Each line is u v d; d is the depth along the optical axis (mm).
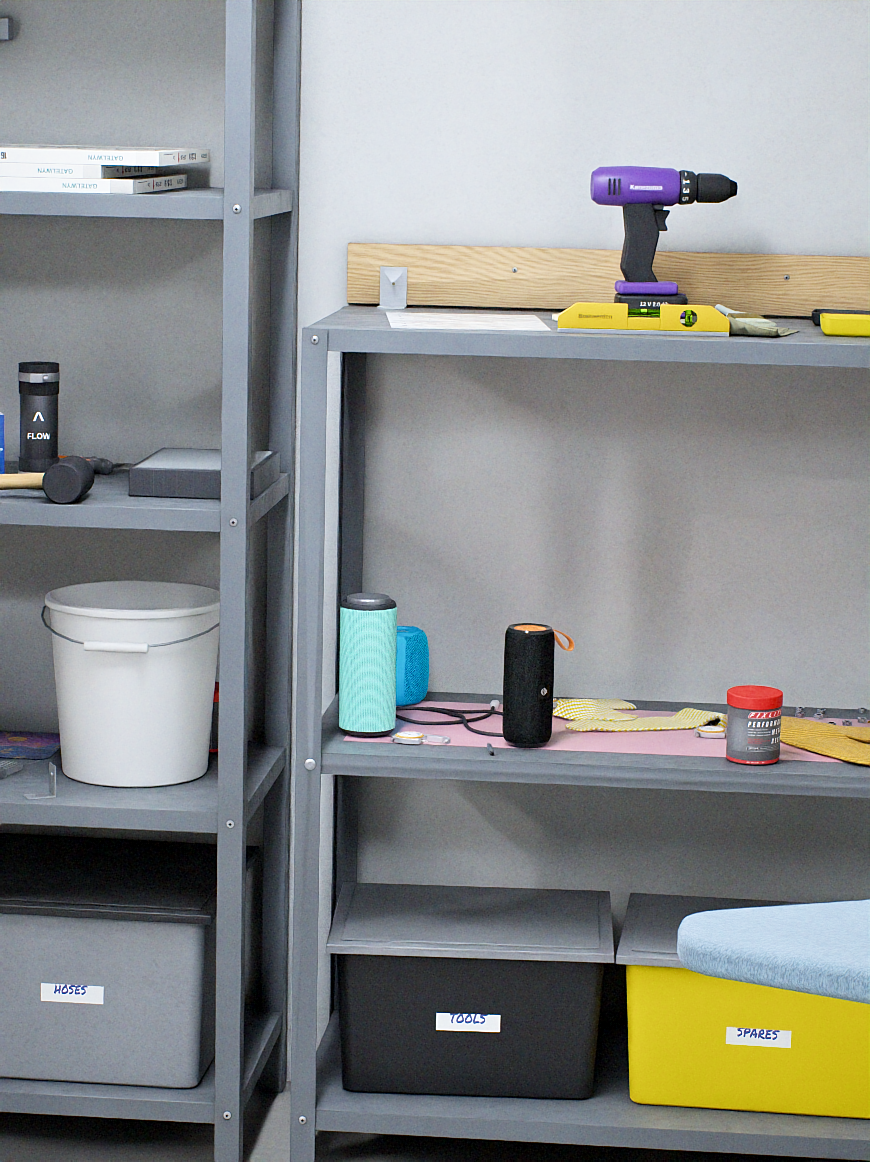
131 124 4174
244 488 3769
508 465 4205
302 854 3842
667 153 4108
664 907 4123
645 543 4205
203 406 4233
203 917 3898
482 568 4234
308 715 3809
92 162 3746
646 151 4110
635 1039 3931
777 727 3805
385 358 4196
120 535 4278
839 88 4070
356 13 4117
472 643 4254
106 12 4150
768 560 4191
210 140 4167
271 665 4232
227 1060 3903
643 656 4233
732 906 4136
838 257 4090
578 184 4127
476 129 4128
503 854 4303
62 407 4254
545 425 4190
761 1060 3912
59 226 4209
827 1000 3880
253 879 4347
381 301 4161
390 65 4124
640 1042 3929
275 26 4076
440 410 4201
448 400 4197
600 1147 4142
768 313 4113
